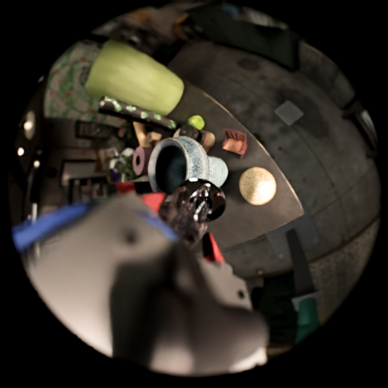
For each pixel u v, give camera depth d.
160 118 0.365
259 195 0.260
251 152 0.296
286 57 0.404
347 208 0.439
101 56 0.124
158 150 0.224
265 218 0.286
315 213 0.676
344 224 0.450
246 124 1.024
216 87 1.151
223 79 1.067
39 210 1.044
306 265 0.358
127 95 0.308
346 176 0.443
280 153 0.860
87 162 2.730
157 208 0.067
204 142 0.340
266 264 0.981
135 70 0.234
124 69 0.208
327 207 0.593
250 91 0.911
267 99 0.825
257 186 0.257
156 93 0.357
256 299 0.825
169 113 0.498
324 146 0.568
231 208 0.353
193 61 1.290
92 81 0.177
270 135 0.892
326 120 0.493
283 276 0.815
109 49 0.123
